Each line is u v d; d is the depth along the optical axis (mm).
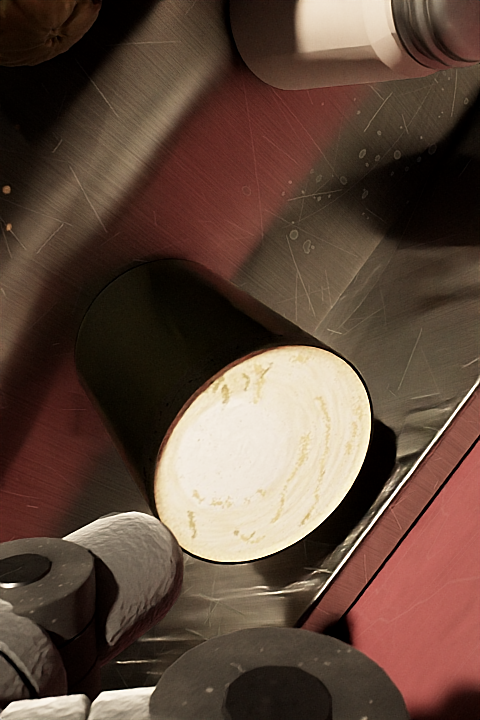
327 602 251
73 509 301
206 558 206
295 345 189
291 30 213
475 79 310
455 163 308
